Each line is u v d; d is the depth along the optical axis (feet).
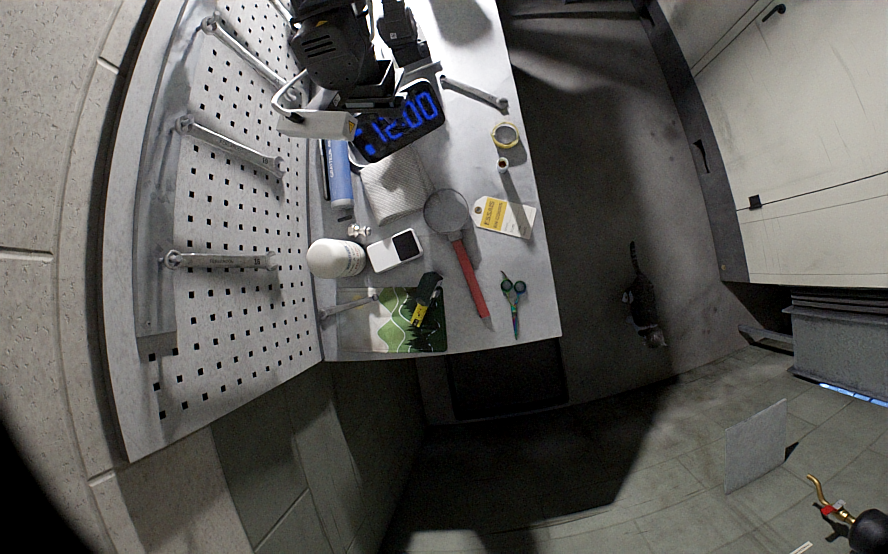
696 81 4.741
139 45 0.878
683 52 4.896
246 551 0.755
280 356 1.590
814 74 2.464
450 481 2.872
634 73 5.708
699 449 2.453
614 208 5.112
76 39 0.581
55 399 0.364
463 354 4.615
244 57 1.497
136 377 0.669
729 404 3.039
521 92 5.626
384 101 1.222
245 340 1.340
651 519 1.749
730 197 4.370
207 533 0.642
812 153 2.706
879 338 1.814
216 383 1.050
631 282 4.824
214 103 1.376
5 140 0.350
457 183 2.391
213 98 1.368
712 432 2.646
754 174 3.772
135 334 0.727
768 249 3.592
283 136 2.087
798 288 3.151
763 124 3.450
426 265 2.255
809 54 2.461
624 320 4.684
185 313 1.003
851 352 2.159
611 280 4.843
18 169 0.397
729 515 1.449
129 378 0.639
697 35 4.400
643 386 4.386
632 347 4.573
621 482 2.365
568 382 4.479
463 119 2.510
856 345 2.106
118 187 0.773
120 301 0.701
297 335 1.894
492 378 4.516
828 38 2.150
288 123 0.952
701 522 1.509
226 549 0.671
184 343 0.950
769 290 4.660
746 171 3.933
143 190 0.883
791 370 3.046
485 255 2.265
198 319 1.069
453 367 4.567
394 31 2.079
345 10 0.869
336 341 2.126
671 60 5.317
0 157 0.334
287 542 1.014
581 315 4.729
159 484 0.581
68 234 0.569
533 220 2.313
